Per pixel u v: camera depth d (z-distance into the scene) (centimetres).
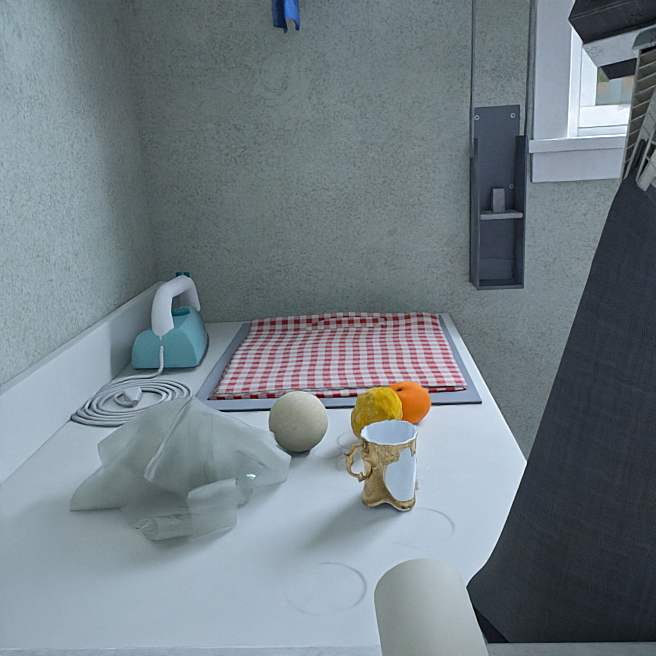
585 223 135.4
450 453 77.7
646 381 37.3
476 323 142.3
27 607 54.9
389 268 140.0
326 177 135.5
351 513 66.2
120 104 125.5
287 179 136.1
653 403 37.4
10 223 84.6
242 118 133.2
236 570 58.2
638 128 38.9
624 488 38.7
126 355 117.6
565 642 41.5
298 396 78.5
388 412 78.0
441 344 116.6
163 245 141.2
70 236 101.8
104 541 63.8
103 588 56.8
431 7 125.9
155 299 111.6
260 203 137.7
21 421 81.4
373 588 54.8
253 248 140.4
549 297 140.0
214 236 140.1
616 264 37.2
